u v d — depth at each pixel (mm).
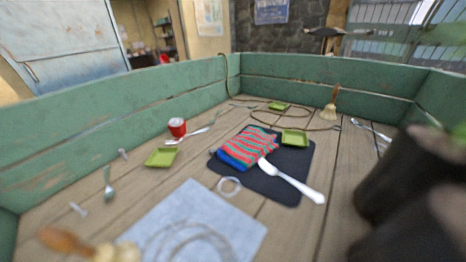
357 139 500
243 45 3517
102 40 1495
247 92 948
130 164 445
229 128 602
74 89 324
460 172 136
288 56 692
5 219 262
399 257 112
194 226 283
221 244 254
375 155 425
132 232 272
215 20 2837
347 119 629
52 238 132
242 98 900
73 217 296
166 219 295
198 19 2524
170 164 414
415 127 207
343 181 355
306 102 756
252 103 824
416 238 101
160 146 519
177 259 234
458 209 97
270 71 787
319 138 515
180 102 617
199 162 441
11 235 251
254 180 370
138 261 227
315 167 400
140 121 501
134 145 510
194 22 2493
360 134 526
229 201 329
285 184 355
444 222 85
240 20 3221
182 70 573
